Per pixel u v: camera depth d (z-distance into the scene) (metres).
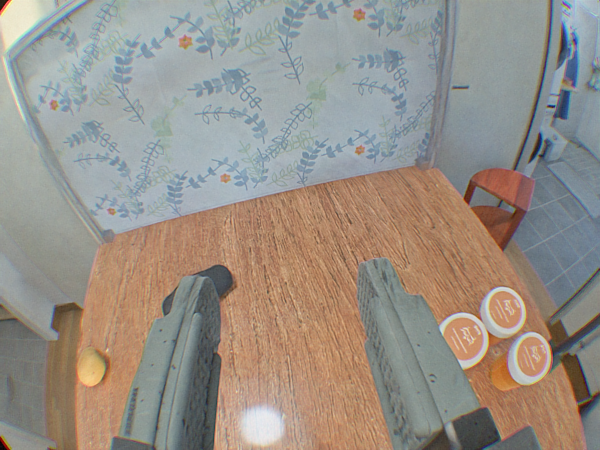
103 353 0.434
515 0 0.565
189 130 0.532
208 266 0.574
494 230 1.209
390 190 0.681
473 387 0.349
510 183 1.060
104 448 0.288
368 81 0.540
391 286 0.088
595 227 1.484
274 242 0.603
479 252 0.529
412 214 0.621
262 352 0.442
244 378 0.411
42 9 0.327
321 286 0.521
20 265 1.053
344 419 0.353
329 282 0.525
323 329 0.462
